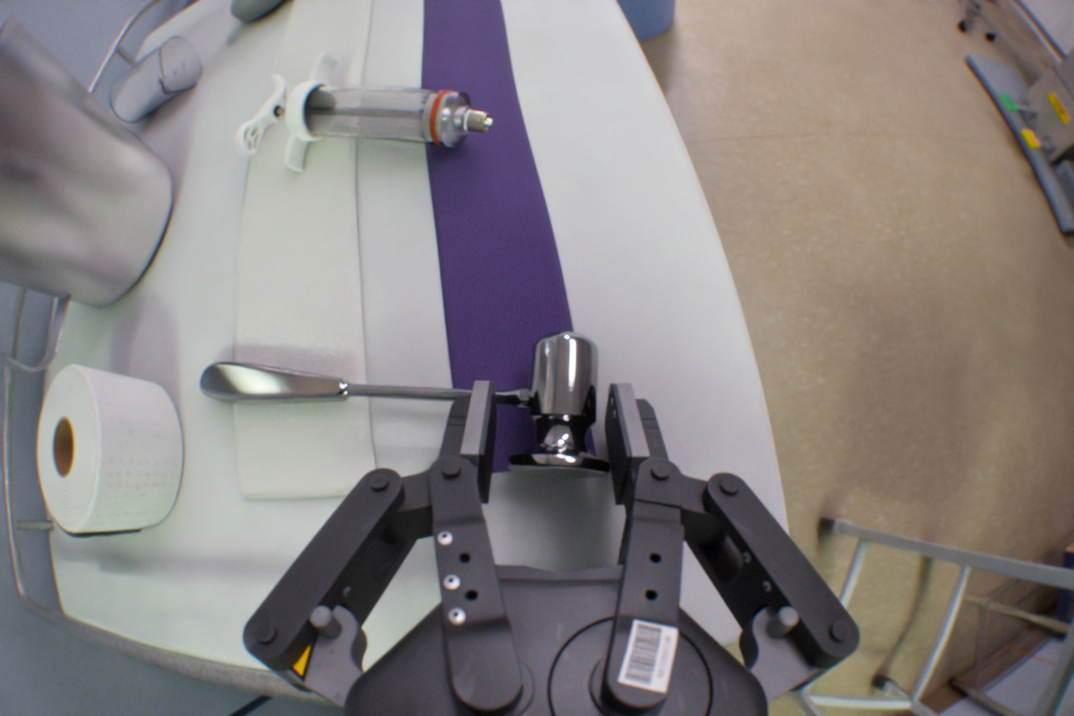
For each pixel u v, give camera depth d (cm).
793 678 7.1
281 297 19.2
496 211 18.7
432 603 16.0
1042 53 113.6
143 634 17.1
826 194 114.0
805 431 102.9
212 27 27.3
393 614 16.1
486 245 18.5
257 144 20.5
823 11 129.3
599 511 16.0
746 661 8.3
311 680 7.1
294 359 18.5
